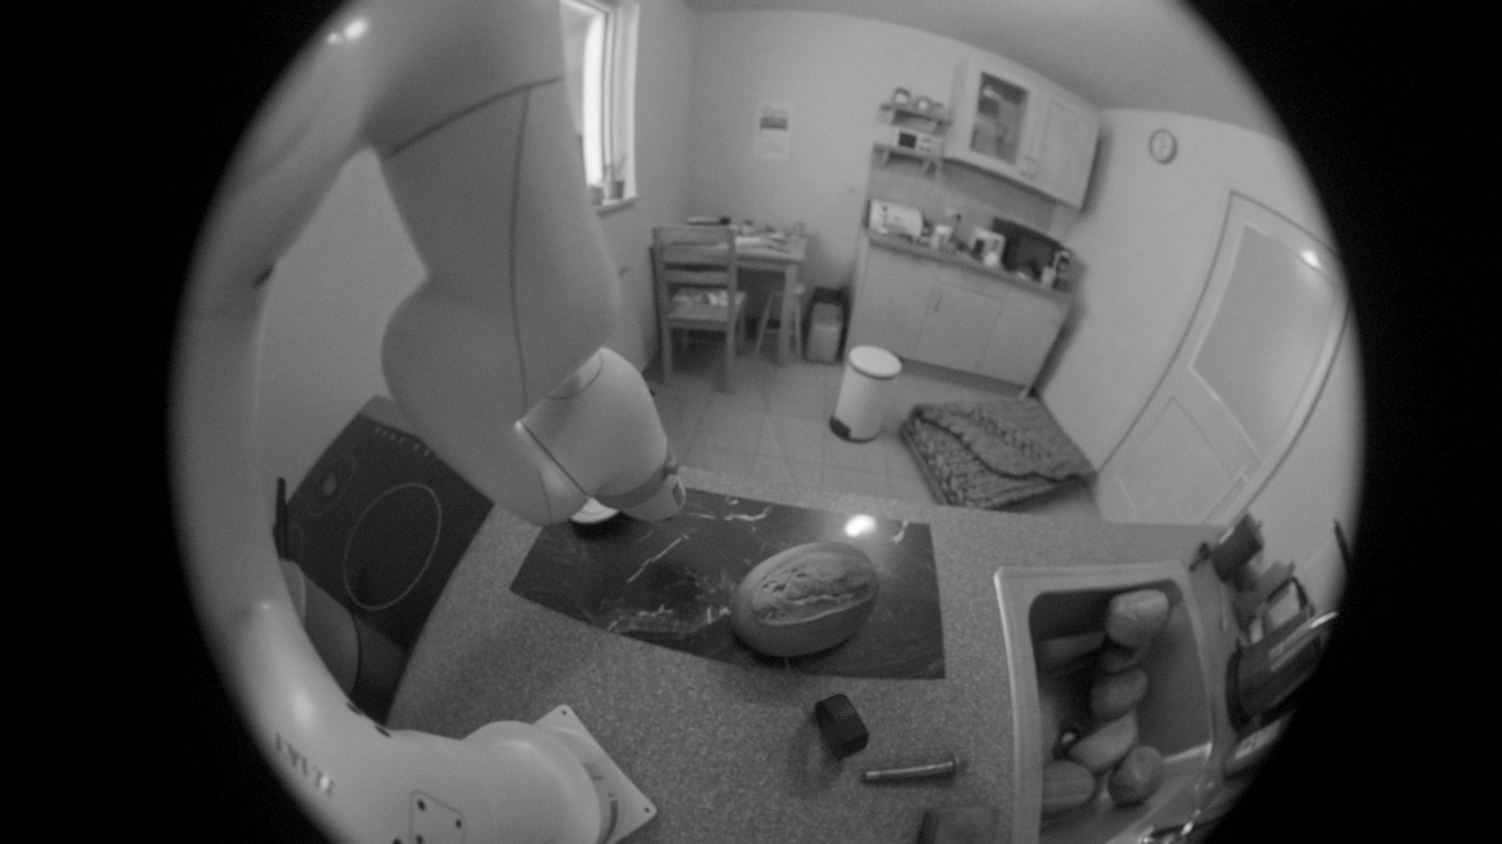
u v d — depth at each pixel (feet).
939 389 7.638
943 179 6.256
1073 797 0.561
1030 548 1.279
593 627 0.970
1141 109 2.324
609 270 0.466
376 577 0.829
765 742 0.766
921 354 7.389
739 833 0.545
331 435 1.293
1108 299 5.076
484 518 1.191
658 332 7.720
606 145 4.352
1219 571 0.936
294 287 0.734
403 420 1.546
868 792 0.641
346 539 0.880
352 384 1.461
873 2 3.243
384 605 0.764
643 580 1.119
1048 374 7.401
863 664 0.953
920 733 0.771
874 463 5.766
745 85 5.540
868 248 6.119
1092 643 1.333
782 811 0.604
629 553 1.189
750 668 0.937
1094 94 3.113
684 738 0.754
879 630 1.040
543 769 0.437
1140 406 4.211
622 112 4.146
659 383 6.974
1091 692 1.049
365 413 1.544
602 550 1.183
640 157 4.916
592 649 0.915
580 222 0.369
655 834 0.512
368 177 1.019
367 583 0.791
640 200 5.425
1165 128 1.985
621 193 4.599
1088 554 1.232
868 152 6.250
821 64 5.005
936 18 3.214
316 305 0.979
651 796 0.603
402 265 1.698
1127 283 4.424
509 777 0.317
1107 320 5.168
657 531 1.271
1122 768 0.546
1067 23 1.476
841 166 6.582
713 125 6.258
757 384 7.166
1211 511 1.601
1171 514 3.196
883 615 1.081
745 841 0.526
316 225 0.745
